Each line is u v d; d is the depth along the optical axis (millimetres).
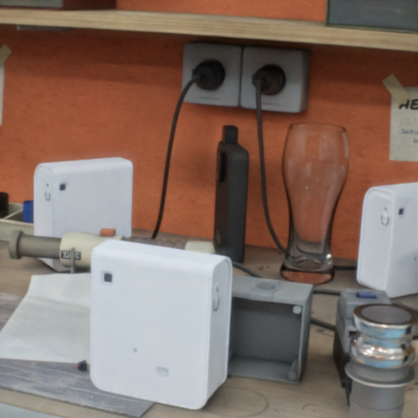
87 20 1163
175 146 1349
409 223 1105
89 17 1161
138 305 798
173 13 1245
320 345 966
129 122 1366
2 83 1425
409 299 1121
